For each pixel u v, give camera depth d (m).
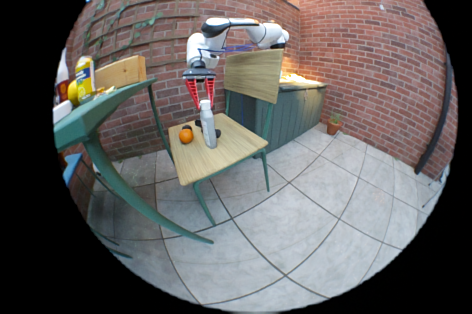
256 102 0.721
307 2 1.119
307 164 0.860
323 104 1.501
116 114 0.520
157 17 0.477
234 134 0.492
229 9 0.826
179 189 0.574
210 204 0.525
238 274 0.133
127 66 0.181
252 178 0.751
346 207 0.422
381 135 0.828
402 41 0.328
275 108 0.829
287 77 1.355
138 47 0.505
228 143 0.431
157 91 0.752
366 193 0.450
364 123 1.028
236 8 0.858
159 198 0.453
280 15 1.170
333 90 1.329
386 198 0.308
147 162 0.707
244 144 0.430
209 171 0.299
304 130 1.266
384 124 0.790
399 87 0.554
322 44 1.253
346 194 0.515
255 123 0.779
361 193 0.471
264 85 0.427
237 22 0.362
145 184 0.502
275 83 0.389
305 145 1.108
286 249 0.272
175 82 0.831
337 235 0.267
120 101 0.089
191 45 0.372
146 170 0.624
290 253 0.245
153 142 0.831
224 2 0.761
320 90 1.218
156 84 0.727
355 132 1.150
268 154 0.998
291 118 1.003
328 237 0.277
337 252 0.161
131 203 0.067
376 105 0.862
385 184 0.424
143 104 0.696
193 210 0.459
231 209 0.514
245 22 0.378
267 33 0.470
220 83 1.091
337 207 0.447
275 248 0.285
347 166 0.761
